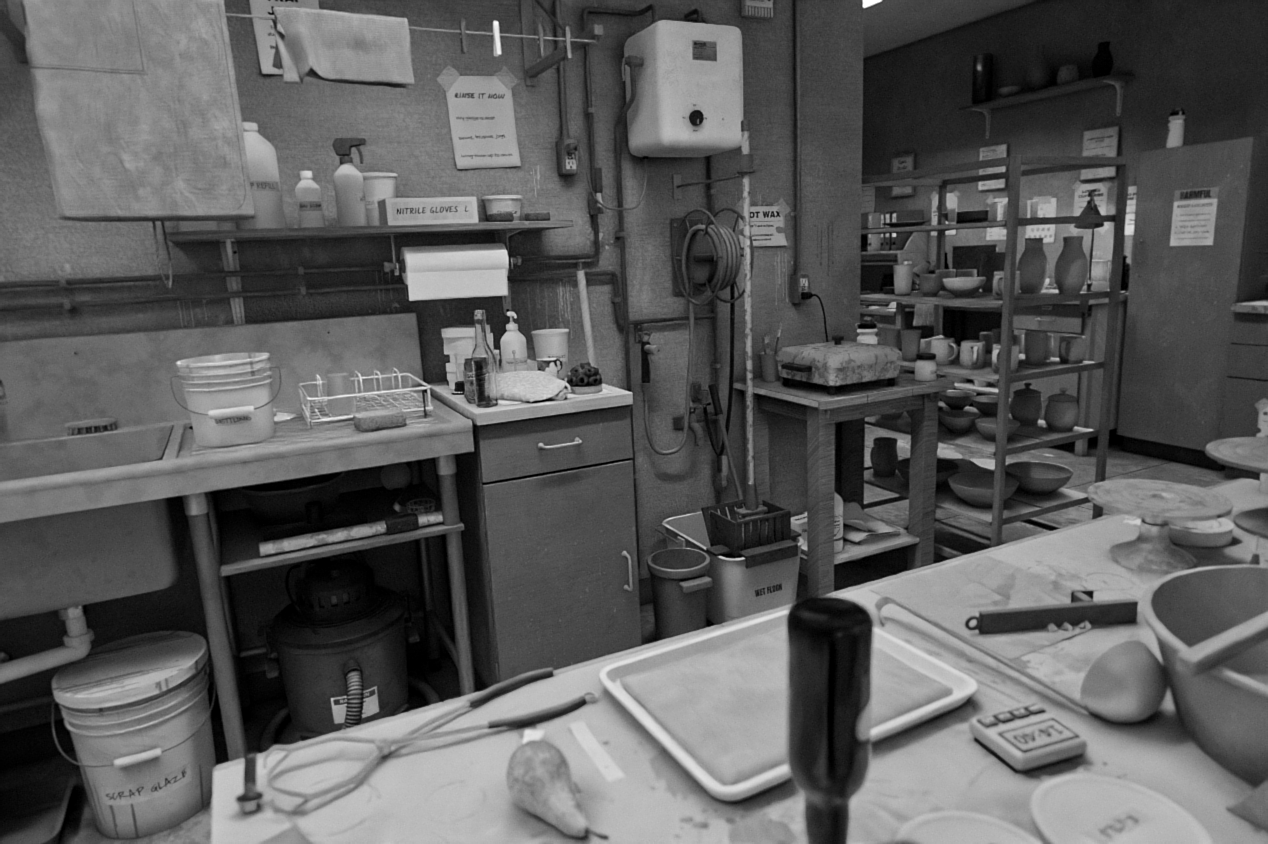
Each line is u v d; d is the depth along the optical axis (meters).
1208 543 1.246
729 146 2.504
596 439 2.133
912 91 6.165
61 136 1.543
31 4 1.514
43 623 2.132
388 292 2.378
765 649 0.970
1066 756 0.754
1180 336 4.268
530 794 0.699
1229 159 3.952
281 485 2.261
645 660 0.949
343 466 1.846
